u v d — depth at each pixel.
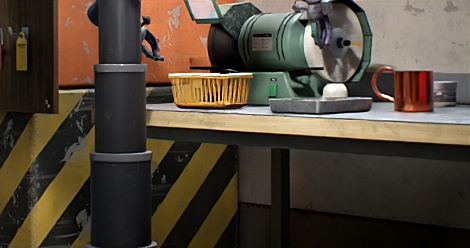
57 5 3.045
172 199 3.476
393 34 3.228
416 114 2.531
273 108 2.621
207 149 3.571
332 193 3.391
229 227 3.634
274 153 3.407
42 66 3.071
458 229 3.080
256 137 2.646
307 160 3.460
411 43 3.184
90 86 3.278
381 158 3.262
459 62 3.074
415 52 3.175
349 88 3.268
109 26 2.515
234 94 2.907
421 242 3.166
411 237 3.190
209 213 3.577
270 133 2.615
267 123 2.567
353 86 3.258
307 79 2.990
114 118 2.503
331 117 2.435
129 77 2.506
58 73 3.048
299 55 2.952
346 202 3.354
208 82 2.804
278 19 3.002
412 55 3.182
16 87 3.158
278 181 3.396
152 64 3.423
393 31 3.228
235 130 2.639
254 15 3.097
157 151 3.436
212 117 2.692
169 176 3.468
